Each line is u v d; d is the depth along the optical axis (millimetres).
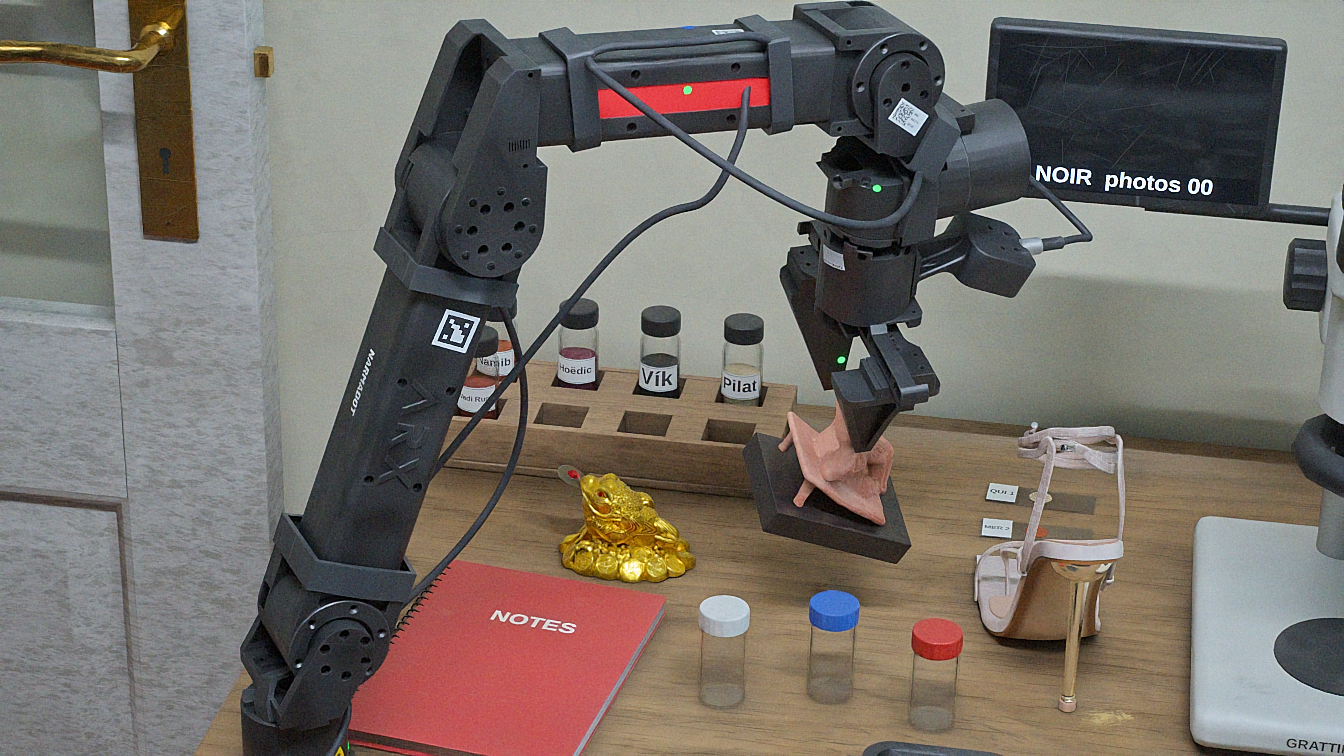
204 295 2048
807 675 1786
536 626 1808
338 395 2200
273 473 2122
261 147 2013
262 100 2005
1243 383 2066
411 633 1797
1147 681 1788
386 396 1557
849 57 1592
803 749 1711
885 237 1653
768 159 2053
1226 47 1722
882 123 1602
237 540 2135
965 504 1991
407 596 1612
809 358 2117
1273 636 1779
